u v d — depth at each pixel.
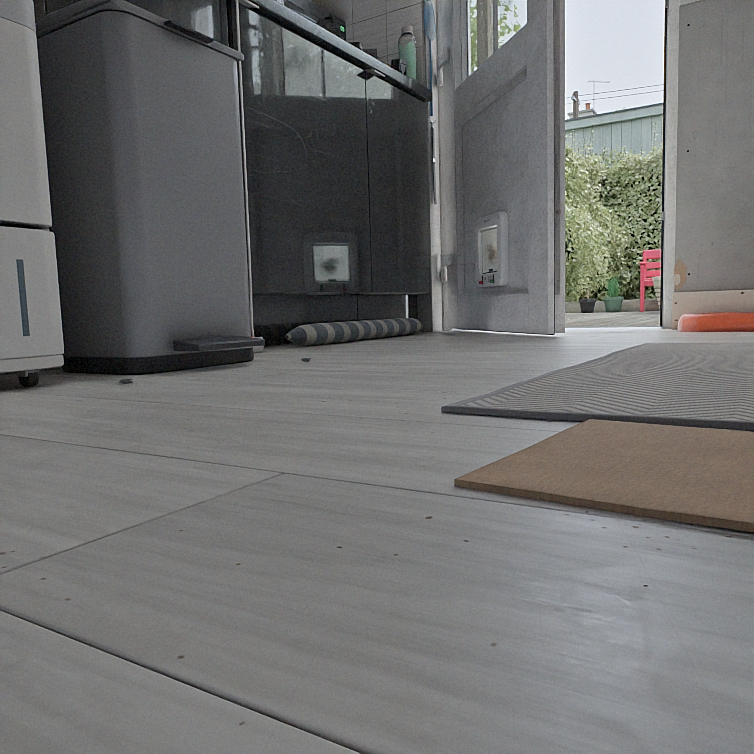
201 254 1.207
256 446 0.488
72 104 1.111
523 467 0.382
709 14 1.973
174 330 1.159
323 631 0.204
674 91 2.133
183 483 0.388
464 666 0.181
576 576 0.238
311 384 0.885
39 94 0.939
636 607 0.213
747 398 0.601
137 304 1.100
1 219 0.892
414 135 2.406
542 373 0.928
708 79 1.993
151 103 1.102
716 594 0.220
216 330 1.244
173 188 1.147
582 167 8.094
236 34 1.625
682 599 0.217
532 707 0.162
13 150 0.903
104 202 1.095
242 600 0.227
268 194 1.743
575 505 0.320
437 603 0.220
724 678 0.172
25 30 0.913
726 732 0.150
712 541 0.268
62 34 1.105
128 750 0.151
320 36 1.880
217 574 0.251
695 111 2.021
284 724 0.159
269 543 0.283
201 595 0.233
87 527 0.312
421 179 2.462
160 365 1.132
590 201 8.434
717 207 2.018
